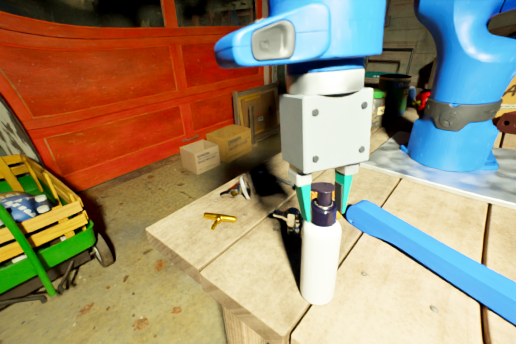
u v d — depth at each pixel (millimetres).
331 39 181
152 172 2408
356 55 186
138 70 2240
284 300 330
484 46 503
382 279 352
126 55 2137
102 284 1337
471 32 503
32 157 1740
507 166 594
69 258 1290
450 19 509
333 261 289
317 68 201
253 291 342
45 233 1099
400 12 2881
